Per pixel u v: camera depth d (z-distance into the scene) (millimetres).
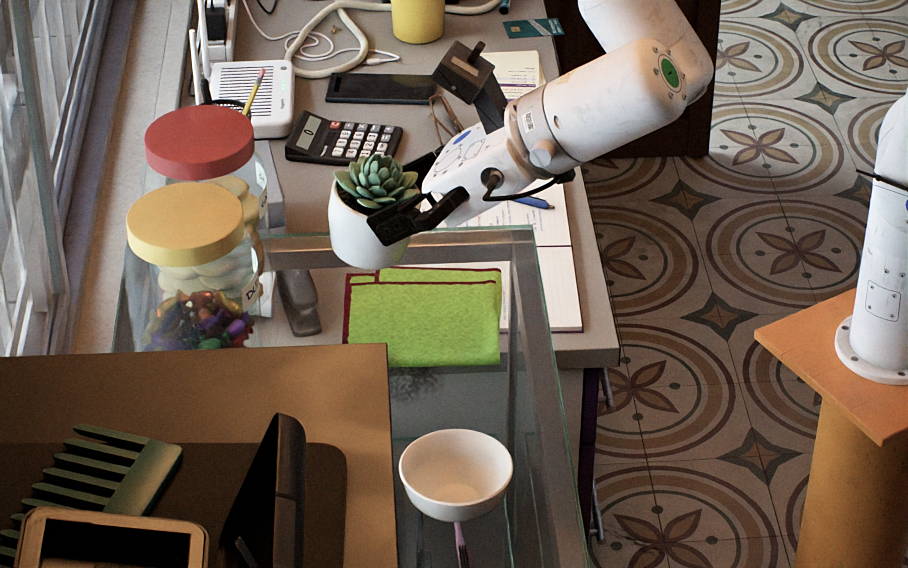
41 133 1924
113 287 2151
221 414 769
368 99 2531
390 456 748
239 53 2657
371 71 2610
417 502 1547
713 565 2892
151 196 1644
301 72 2590
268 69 2557
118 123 2455
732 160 3869
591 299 2168
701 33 3682
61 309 2028
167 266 1590
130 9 2676
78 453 741
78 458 732
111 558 677
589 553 2918
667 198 3749
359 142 2428
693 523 2972
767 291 3489
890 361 1905
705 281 3515
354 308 1818
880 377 1902
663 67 1468
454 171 1542
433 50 2660
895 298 1857
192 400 777
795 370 1936
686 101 1487
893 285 1849
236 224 1607
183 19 2698
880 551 2051
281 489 616
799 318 1999
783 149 3907
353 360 799
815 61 4225
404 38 2671
